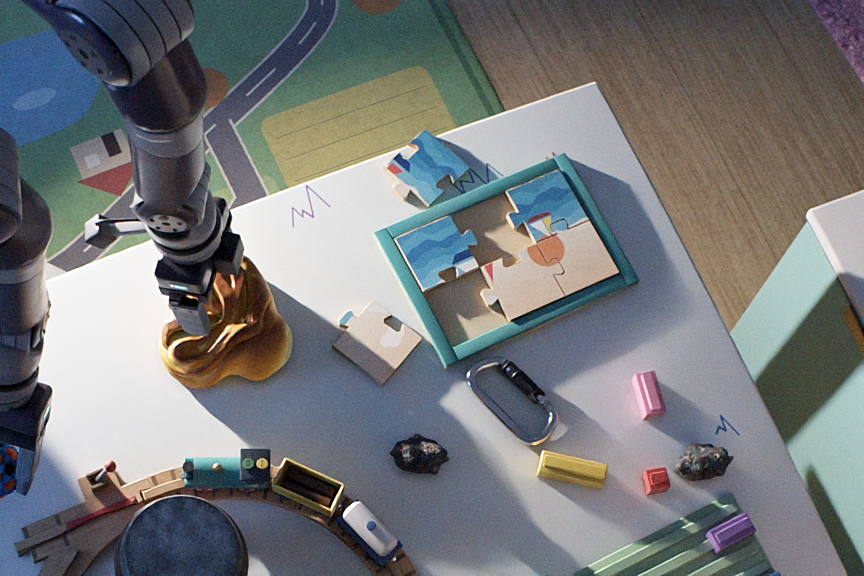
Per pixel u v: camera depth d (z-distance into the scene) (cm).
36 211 141.8
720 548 186.7
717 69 267.0
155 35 132.6
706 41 268.1
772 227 261.1
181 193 155.0
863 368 214.8
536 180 197.2
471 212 196.9
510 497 190.1
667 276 196.3
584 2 269.0
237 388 192.0
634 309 195.3
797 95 266.5
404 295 194.9
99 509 187.7
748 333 245.8
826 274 214.3
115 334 193.1
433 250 194.9
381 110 263.1
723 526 187.3
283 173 260.2
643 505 190.3
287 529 188.7
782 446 192.2
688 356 194.2
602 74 266.1
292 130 261.9
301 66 264.4
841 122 265.7
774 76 267.1
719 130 264.6
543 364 193.5
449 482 190.3
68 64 263.7
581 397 192.8
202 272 169.9
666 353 194.2
